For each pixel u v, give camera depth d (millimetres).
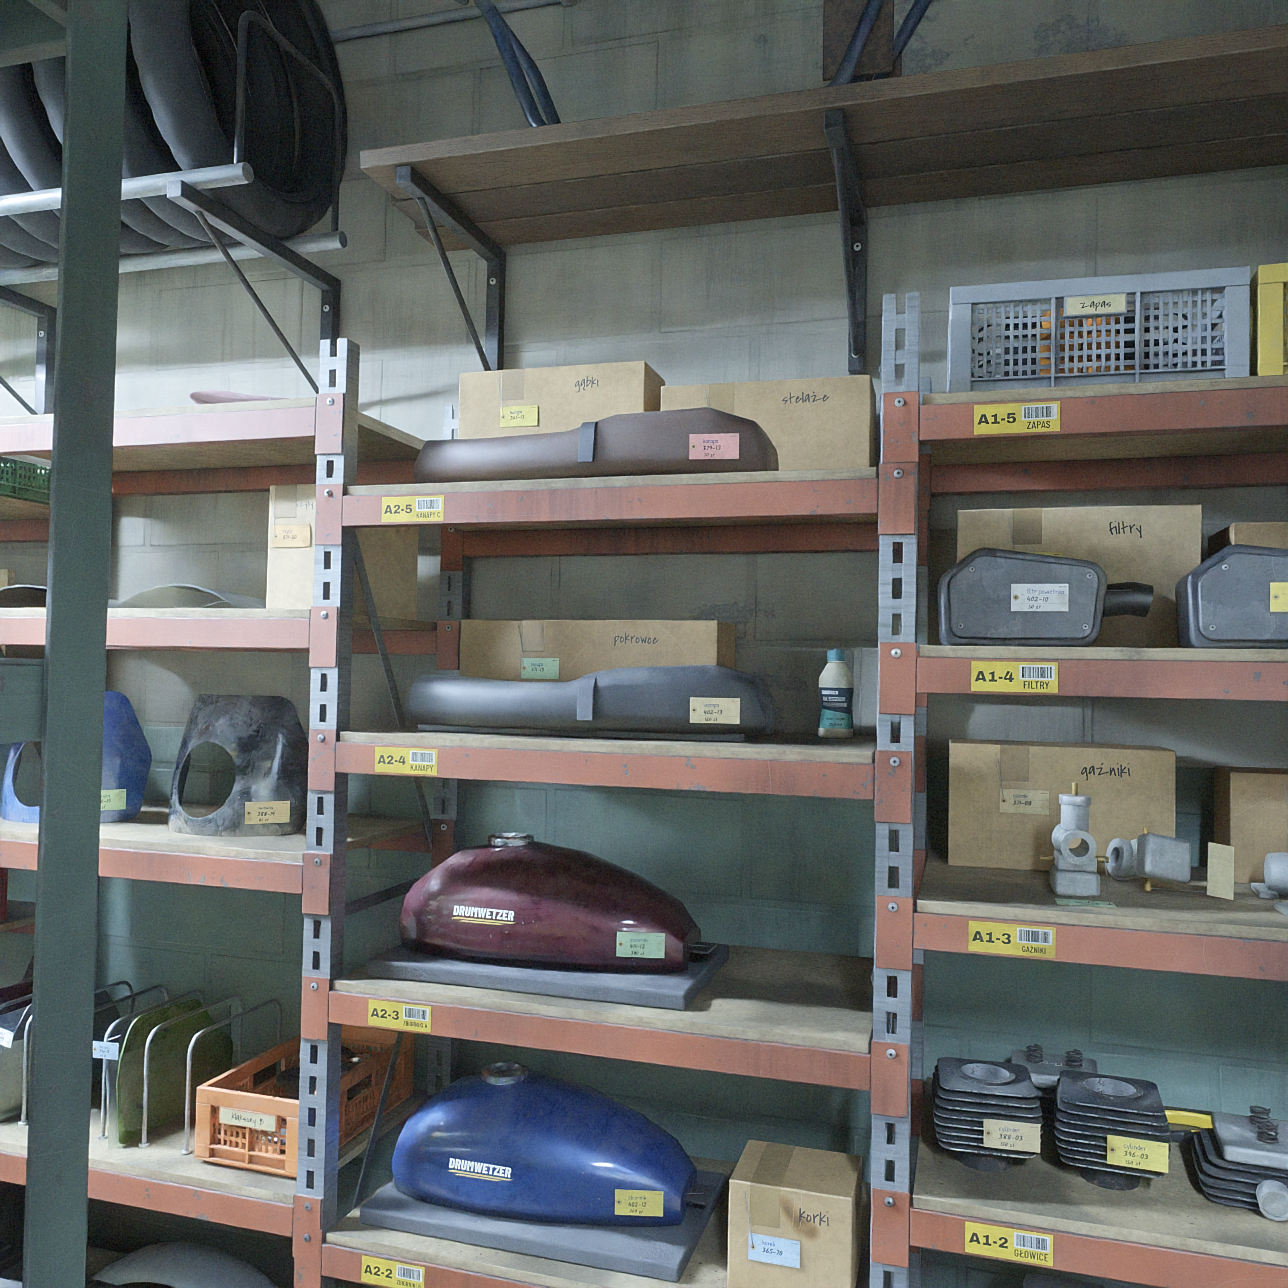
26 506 2340
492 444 1748
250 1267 2109
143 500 2500
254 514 2411
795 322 2075
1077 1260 1414
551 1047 1634
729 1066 1555
